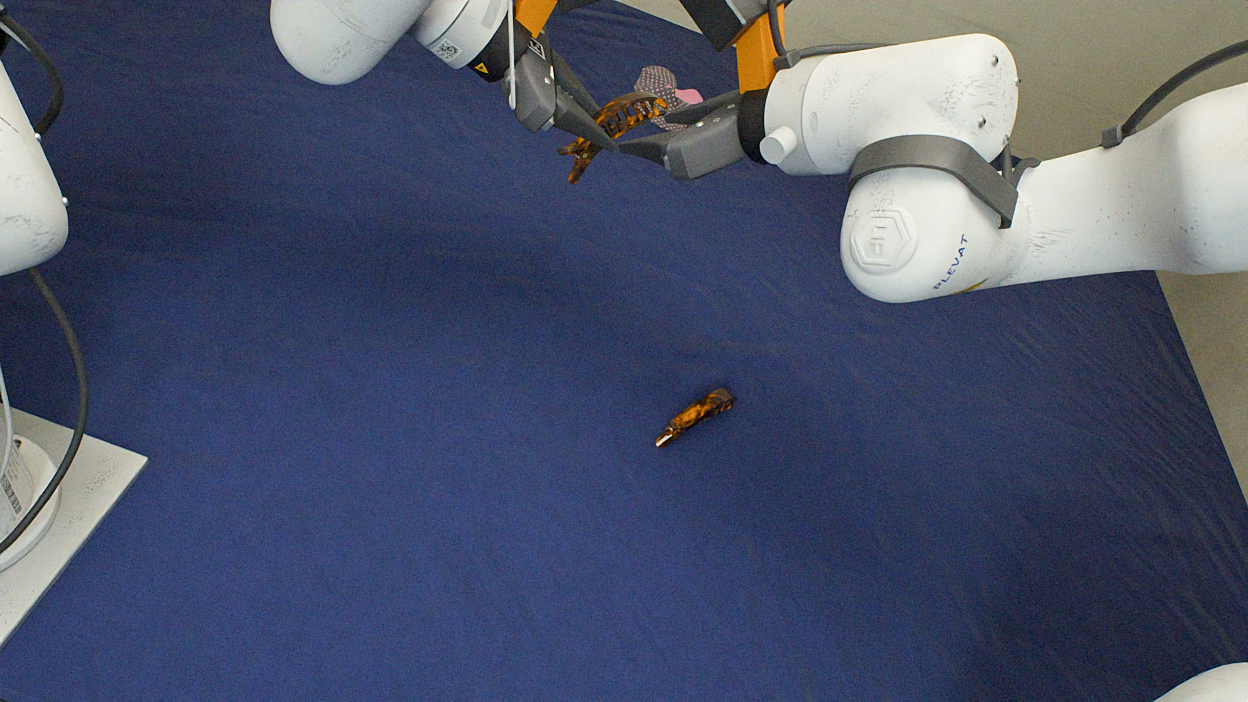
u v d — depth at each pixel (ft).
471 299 2.732
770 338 3.008
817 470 2.647
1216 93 1.156
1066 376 3.343
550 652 2.021
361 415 2.322
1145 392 3.418
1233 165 1.088
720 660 2.127
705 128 1.762
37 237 1.328
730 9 1.587
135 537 1.935
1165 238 1.308
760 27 1.637
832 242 3.525
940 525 2.634
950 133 1.397
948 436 2.919
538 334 2.710
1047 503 2.831
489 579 2.103
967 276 1.492
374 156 3.082
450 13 1.814
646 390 2.675
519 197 3.154
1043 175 1.581
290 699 1.797
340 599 1.968
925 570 2.499
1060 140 4.689
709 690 2.066
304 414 2.275
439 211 2.977
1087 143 4.664
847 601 2.350
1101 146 1.501
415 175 3.073
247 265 2.570
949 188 1.398
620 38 4.226
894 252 1.431
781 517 2.484
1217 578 2.813
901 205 1.432
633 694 2.008
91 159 2.687
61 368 2.169
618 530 2.301
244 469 2.120
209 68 3.162
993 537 2.661
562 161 3.383
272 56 3.322
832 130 1.567
